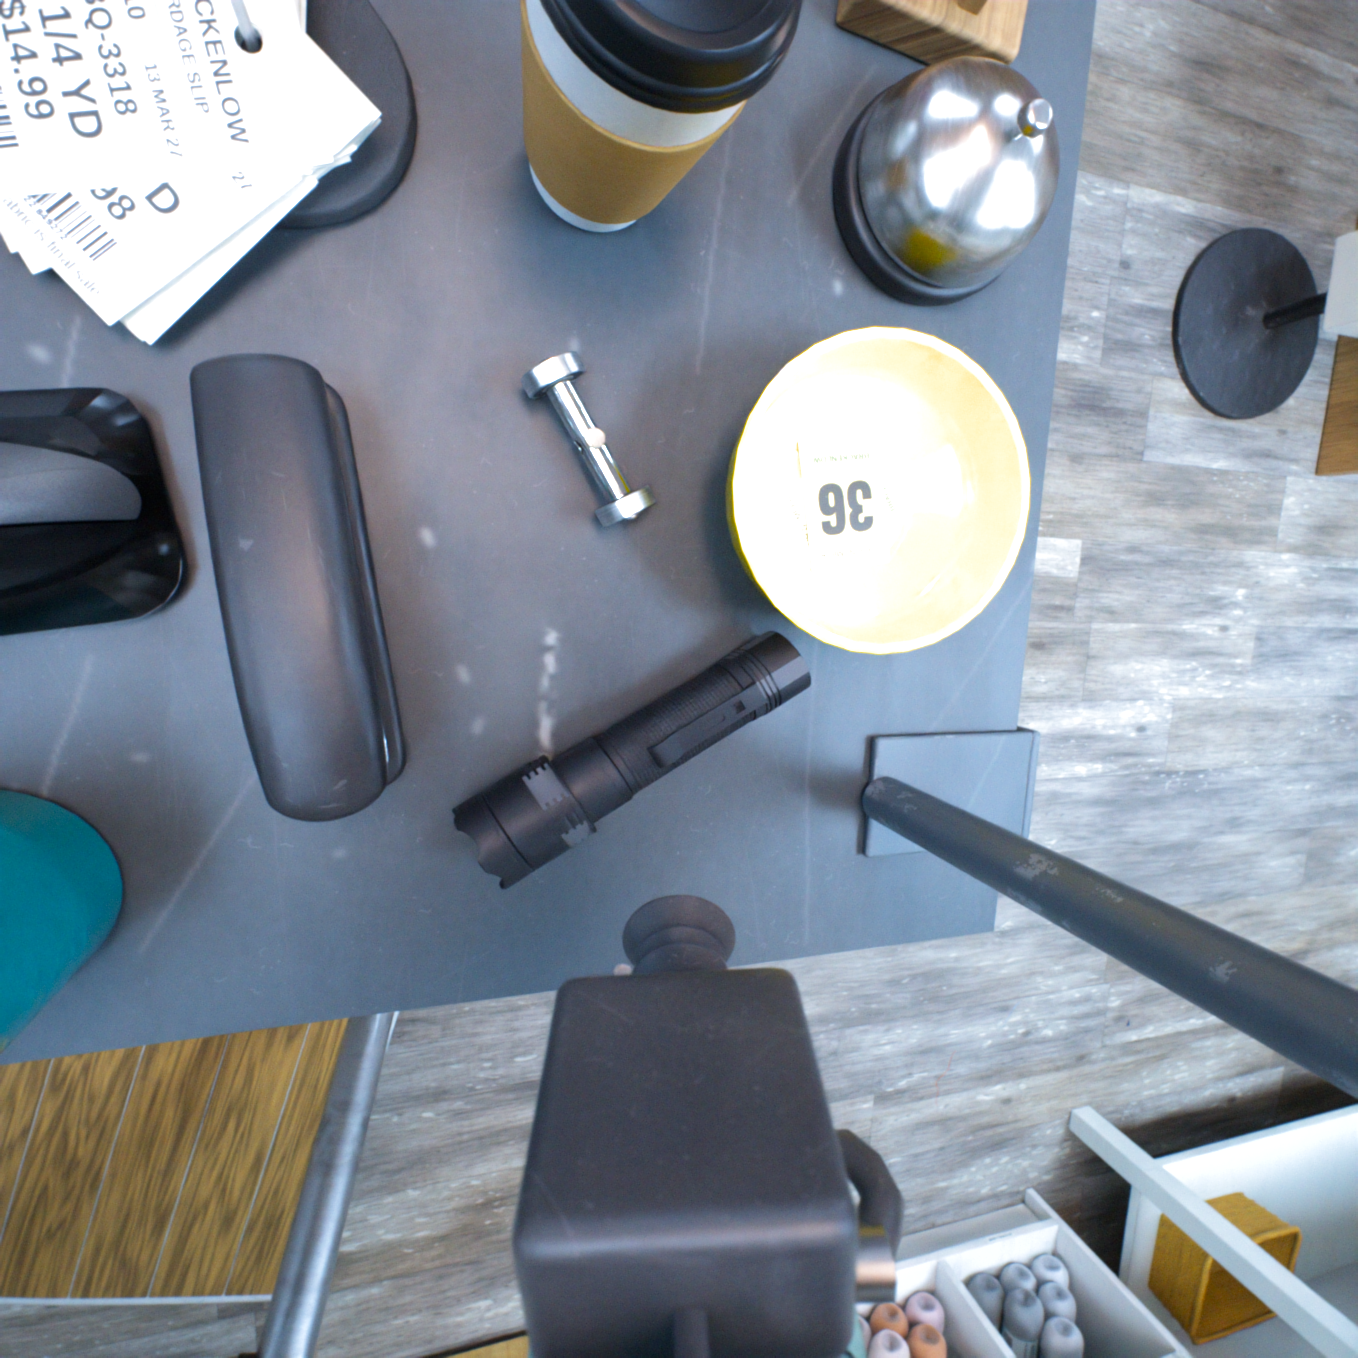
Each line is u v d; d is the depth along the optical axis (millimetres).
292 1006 268
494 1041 1270
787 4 164
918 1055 1563
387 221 239
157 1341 1175
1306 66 1476
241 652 195
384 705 254
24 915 191
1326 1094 2027
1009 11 271
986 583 286
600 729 287
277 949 263
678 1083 79
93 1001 248
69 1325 1131
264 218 215
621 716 289
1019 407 322
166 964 253
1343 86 1512
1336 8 1478
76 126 201
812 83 273
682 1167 70
